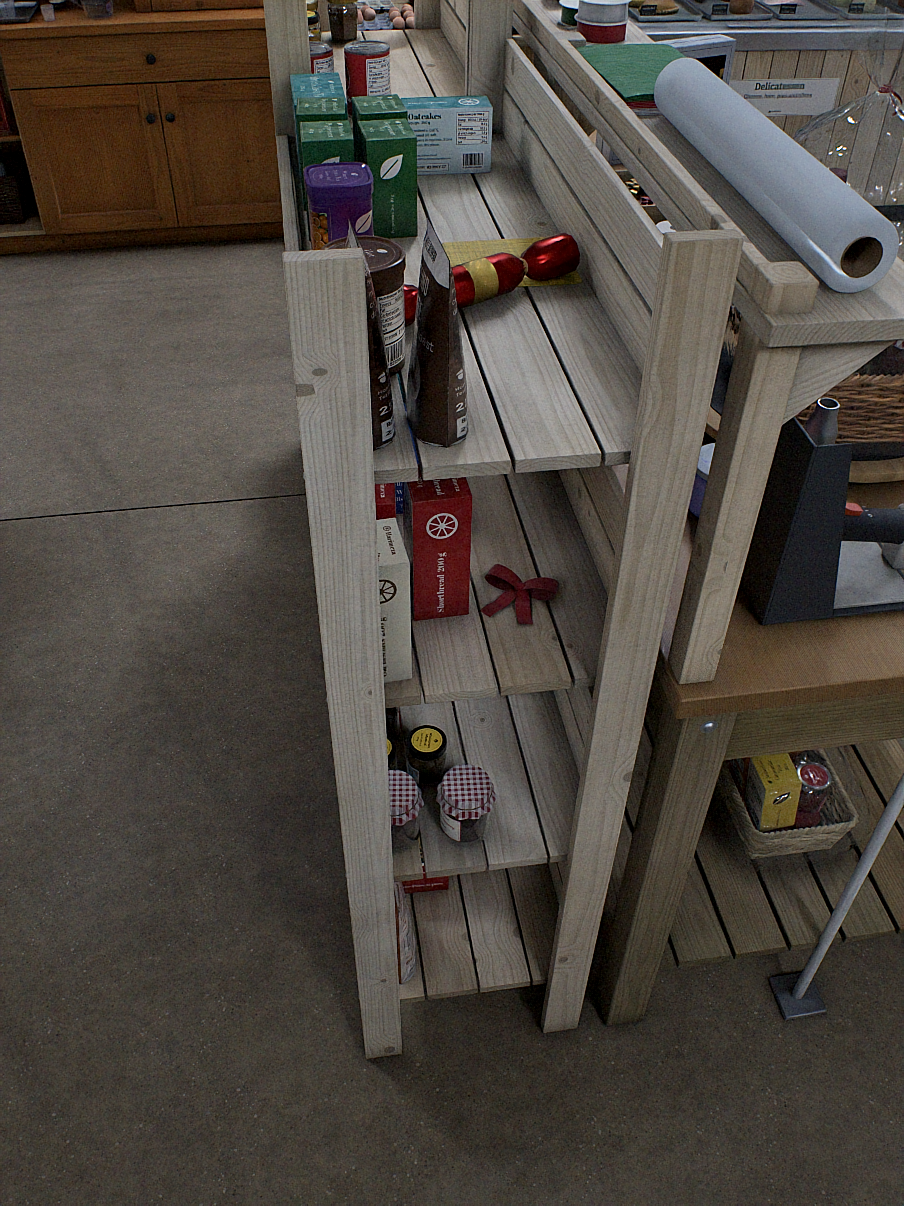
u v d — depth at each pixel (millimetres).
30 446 3157
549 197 1407
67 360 3547
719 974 1903
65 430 3224
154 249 4225
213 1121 1700
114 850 2089
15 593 2660
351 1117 1708
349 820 1301
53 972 1891
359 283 819
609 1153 1669
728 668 1232
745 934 1744
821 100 4057
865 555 1370
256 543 2819
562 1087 1748
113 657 2493
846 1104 1728
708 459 1420
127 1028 1815
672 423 959
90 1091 1732
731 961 1923
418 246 1347
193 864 2068
